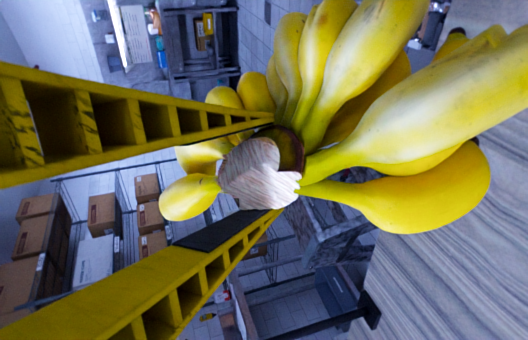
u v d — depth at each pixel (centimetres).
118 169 290.7
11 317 197.1
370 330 72.8
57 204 269.4
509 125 35.5
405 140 10.5
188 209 18.5
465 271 44.7
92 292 10.2
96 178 370.2
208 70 420.5
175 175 374.9
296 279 263.0
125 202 315.2
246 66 405.9
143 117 10.8
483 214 40.4
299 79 15.5
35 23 381.3
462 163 14.5
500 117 10.6
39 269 207.9
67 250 269.5
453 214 13.8
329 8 14.7
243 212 15.3
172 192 18.6
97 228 247.4
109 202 261.4
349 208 231.8
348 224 100.2
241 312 190.8
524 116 34.1
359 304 72.8
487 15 35.8
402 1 12.7
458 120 10.1
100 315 8.9
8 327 9.0
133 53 428.9
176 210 18.8
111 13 372.1
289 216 124.7
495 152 37.5
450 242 46.2
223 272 12.4
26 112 6.8
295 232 121.7
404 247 56.1
